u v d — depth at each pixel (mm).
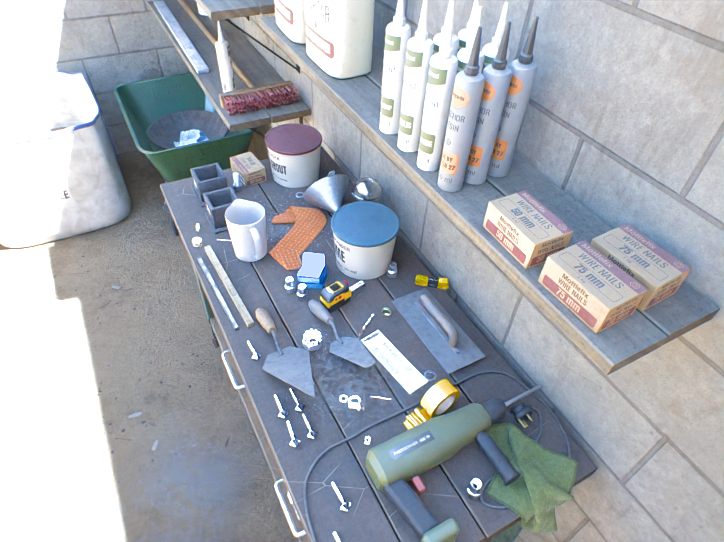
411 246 1648
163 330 2382
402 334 1348
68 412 2073
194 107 3017
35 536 1751
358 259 1416
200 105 3028
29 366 2215
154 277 2615
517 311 1252
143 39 3007
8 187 2463
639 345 726
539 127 1000
